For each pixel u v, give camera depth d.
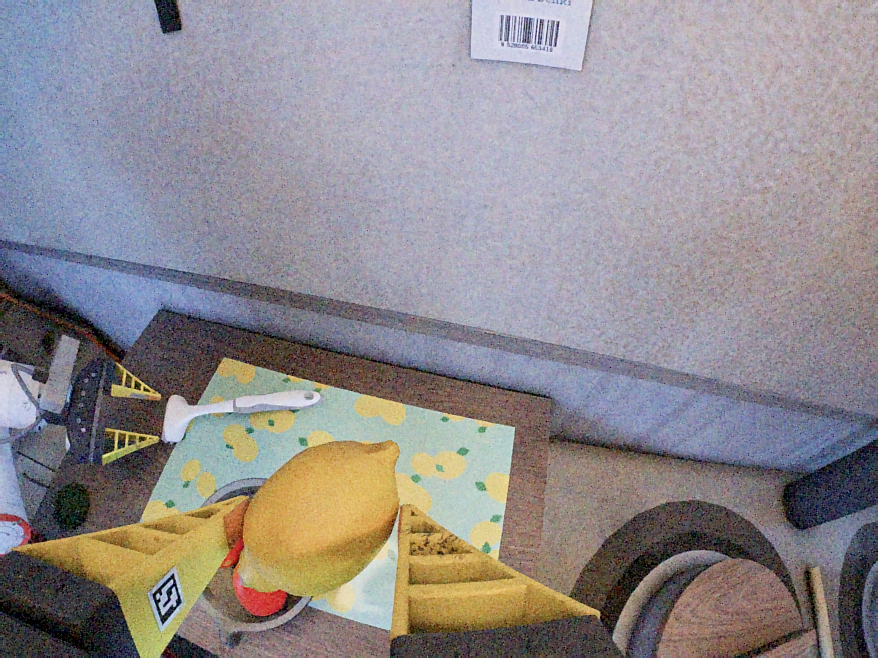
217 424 0.439
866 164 0.154
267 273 0.423
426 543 0.094
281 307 0.475
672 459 0.590
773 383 0.374
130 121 0.267
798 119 0.159
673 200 0.244
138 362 0.487
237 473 0.402
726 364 0.370
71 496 0.331
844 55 0.114
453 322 0.424
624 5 0.151
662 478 0.567
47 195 0.372
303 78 0.228
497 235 0.315
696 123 0.193
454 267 0.357
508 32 0.182
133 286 0.527
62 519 0.311
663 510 0.531
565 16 0.166
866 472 0.350
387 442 0.126
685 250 0.275
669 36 0.156
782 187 0.200
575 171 0.250
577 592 0.454
